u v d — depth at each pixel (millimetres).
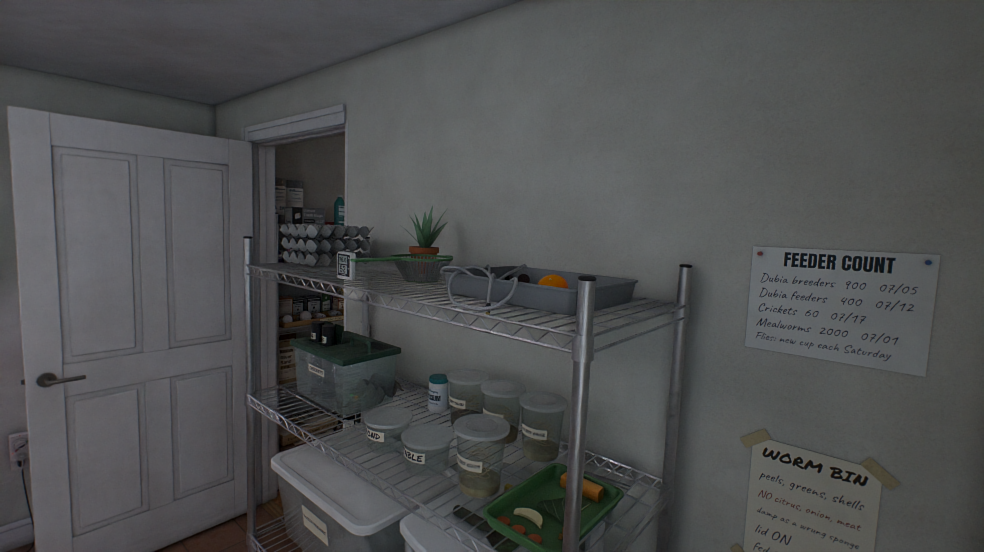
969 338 770
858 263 857
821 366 904
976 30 747
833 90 870
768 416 967
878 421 852
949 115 772
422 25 1507
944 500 800
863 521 872
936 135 783
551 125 1271
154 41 1750
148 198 2142
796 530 943
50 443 1968
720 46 990
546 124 1282
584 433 715
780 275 939
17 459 2252
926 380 807
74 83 2307
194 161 2273
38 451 1942
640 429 1150
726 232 1001
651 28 1082
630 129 1127
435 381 1414
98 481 2106
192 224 2288
